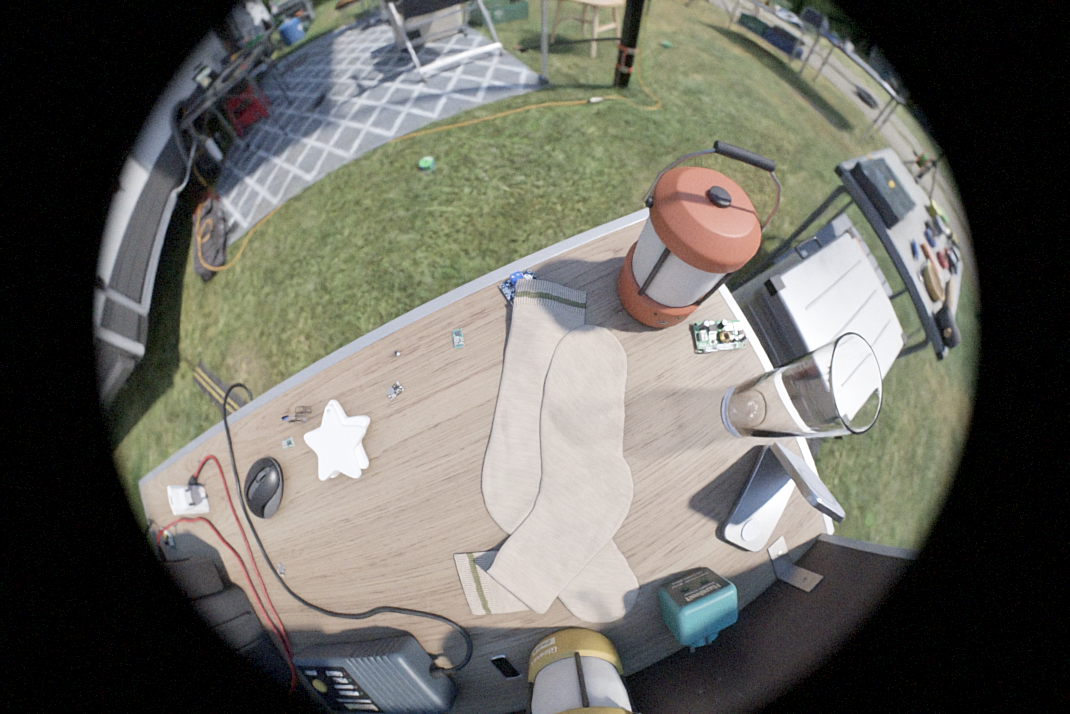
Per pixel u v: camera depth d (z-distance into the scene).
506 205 1.261
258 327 1.118
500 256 1.184
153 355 1.065
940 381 0.925
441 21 1.749
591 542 0.247
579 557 0.242
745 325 0.313
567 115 1.447
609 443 0.275
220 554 0.216
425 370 0.304
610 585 0.233
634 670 0.195
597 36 1.865
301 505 0.256
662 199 0.191
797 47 1.631
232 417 0.283
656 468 0.272
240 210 1.369
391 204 1.287
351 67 1.877
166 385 1.005
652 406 0.290
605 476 0.268
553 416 0.283
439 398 0.296
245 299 1.167
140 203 0.664
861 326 0.400
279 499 0.245
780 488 0.246
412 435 0.285
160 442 0.893
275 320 1.126
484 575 0.239
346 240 1.229
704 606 0.173
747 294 0.637
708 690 0.121
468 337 0.314
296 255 1.227
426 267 1.175
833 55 2.906
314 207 1.309
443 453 0.280
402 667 0.161
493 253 1.189
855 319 0.405
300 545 0.240
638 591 0.230
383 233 1.214
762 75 1.826
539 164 1.316
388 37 2.079
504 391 0.295
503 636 0.217
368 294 1.145
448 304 0.325
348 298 1.146
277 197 1.364
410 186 1.304
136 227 0.650
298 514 0.252
